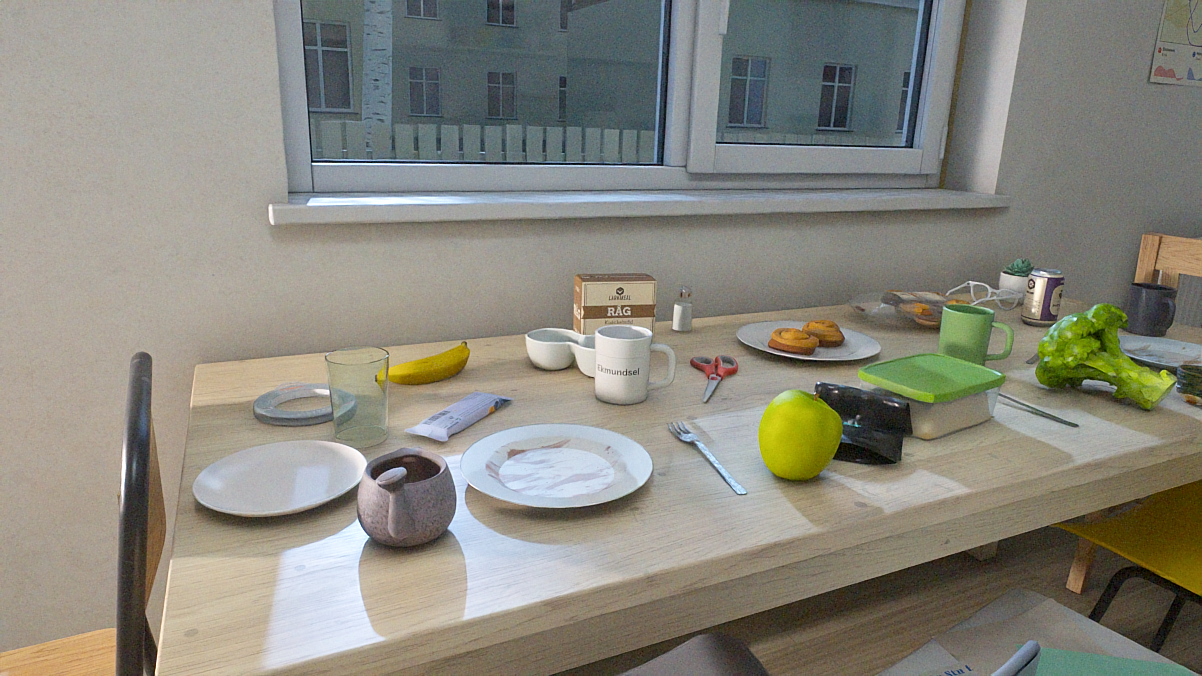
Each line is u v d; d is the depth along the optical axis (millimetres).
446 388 1086
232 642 552
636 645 722
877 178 1887
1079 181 1974
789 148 1721
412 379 1084
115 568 1190
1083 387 1189
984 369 1047
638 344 1022
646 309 1282
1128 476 1039
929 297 1523
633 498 786
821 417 801
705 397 1068
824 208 1588
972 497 828
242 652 542
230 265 1151
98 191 1055
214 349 1171
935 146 1915
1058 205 1962
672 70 1582
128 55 1030
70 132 1024
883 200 1654
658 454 893
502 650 656
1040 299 1541
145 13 1027
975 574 1992
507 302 1363
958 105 1915
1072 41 1829
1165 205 2168
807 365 1251
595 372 1060
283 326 1207
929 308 1481
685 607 737
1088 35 1848
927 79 1874
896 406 938
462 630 585
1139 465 966
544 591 625
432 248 1279
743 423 995
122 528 650
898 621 1789
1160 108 2044
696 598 741
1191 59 2047
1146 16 1924
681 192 1597
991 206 1809
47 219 1038
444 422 924
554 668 686
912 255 1778
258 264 1168
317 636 562
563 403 1044
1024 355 1352
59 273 1059
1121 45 1910
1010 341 1224
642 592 656
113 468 1152
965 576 1981
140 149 1064
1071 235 2017
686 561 675
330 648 550
